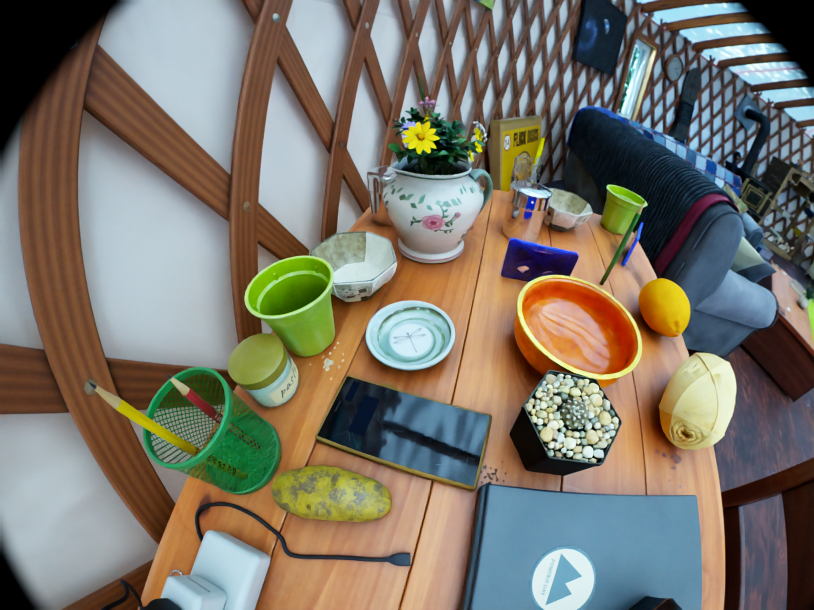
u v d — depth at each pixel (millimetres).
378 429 257
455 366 313
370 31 404
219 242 342
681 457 245
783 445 926
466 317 356
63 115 70
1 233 65
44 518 103
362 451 244
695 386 218
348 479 208
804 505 147
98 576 143
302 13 270
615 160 1267
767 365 1209
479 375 307
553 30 1243
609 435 204
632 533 184
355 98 482
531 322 338
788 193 2318
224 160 297
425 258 412
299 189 490
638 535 182
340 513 195
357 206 737
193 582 127
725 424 195
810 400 1091
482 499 214
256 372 237
